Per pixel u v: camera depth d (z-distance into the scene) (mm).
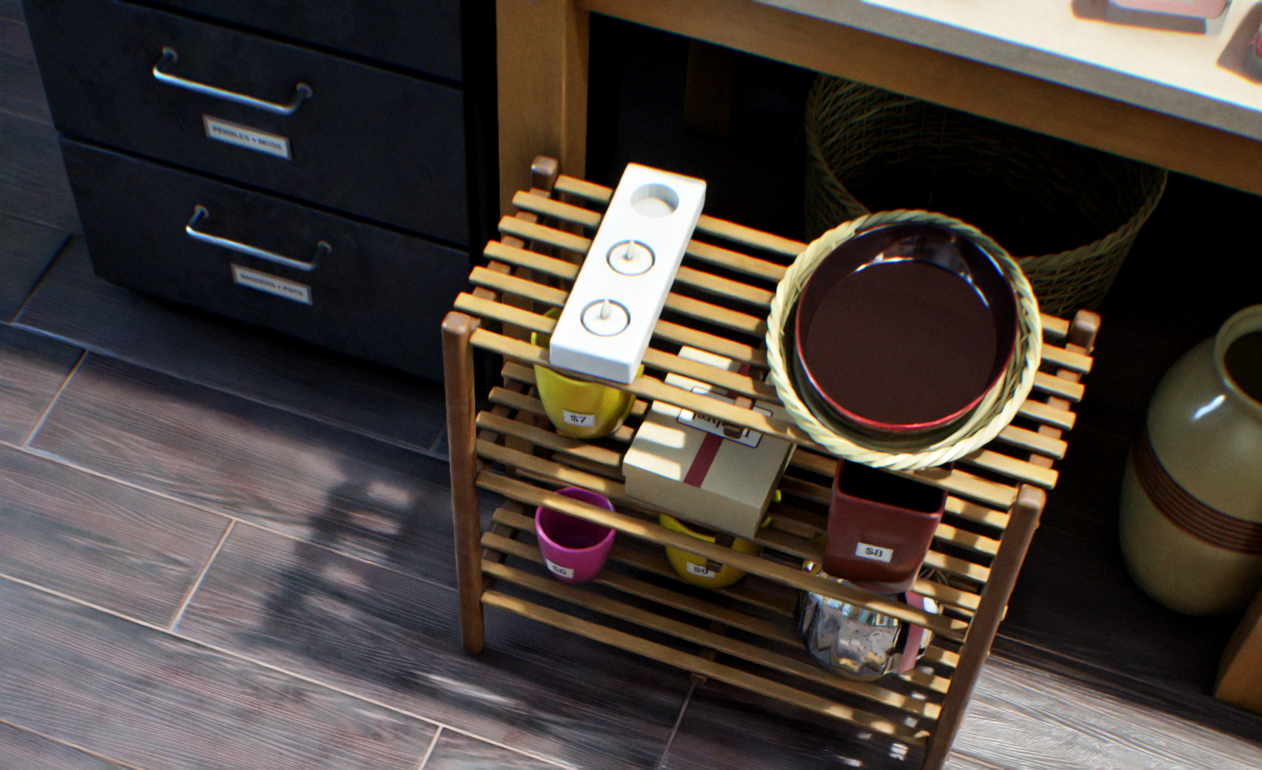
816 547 1731
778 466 1711
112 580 2062
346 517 2110
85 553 2079
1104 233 2169
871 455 1495
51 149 2398
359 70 1776
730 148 2419
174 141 1955
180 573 2068
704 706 1995
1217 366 1810
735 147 2420
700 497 1708
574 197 1786
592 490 1762
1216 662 2036
